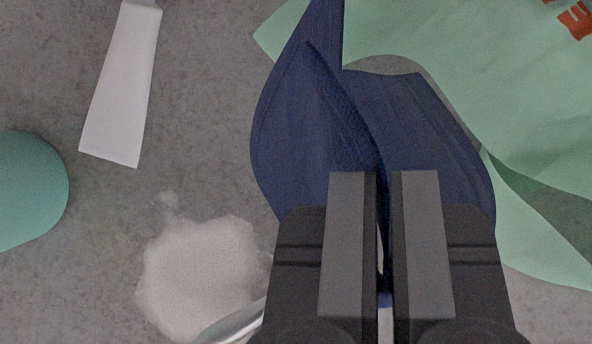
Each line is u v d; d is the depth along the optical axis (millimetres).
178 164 548
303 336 92
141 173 553
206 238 549
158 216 553
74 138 557
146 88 536
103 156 554
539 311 523
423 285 101
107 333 565
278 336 92
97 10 548
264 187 242
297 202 187
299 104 195
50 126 559
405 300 99
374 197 120
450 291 100
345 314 98
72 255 564
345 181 125
